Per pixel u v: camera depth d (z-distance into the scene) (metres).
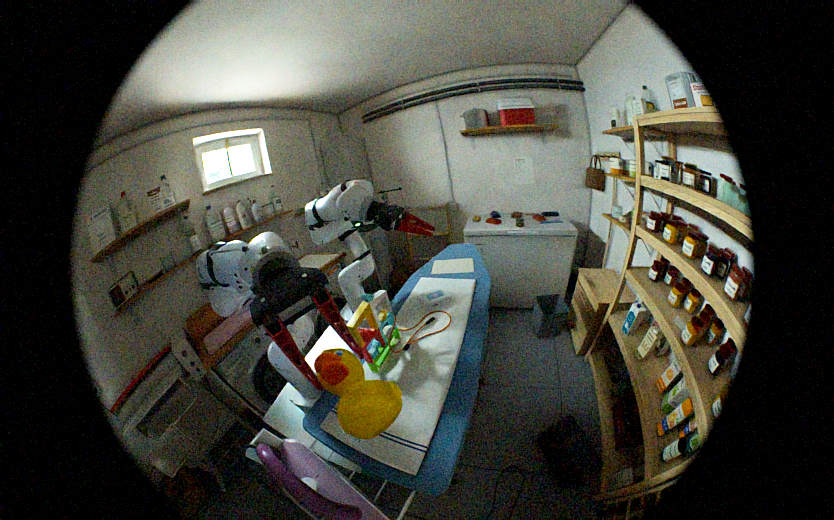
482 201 2.040
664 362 0.363
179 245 0.757
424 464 0.249
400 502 0.555
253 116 1.119
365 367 0.496
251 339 0.852
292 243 1.753
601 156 1.069
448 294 0.702
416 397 0.393
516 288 1.676
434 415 0.343
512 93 1.344
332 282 1.520
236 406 1.005
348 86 1.438
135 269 0.410
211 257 0.242
